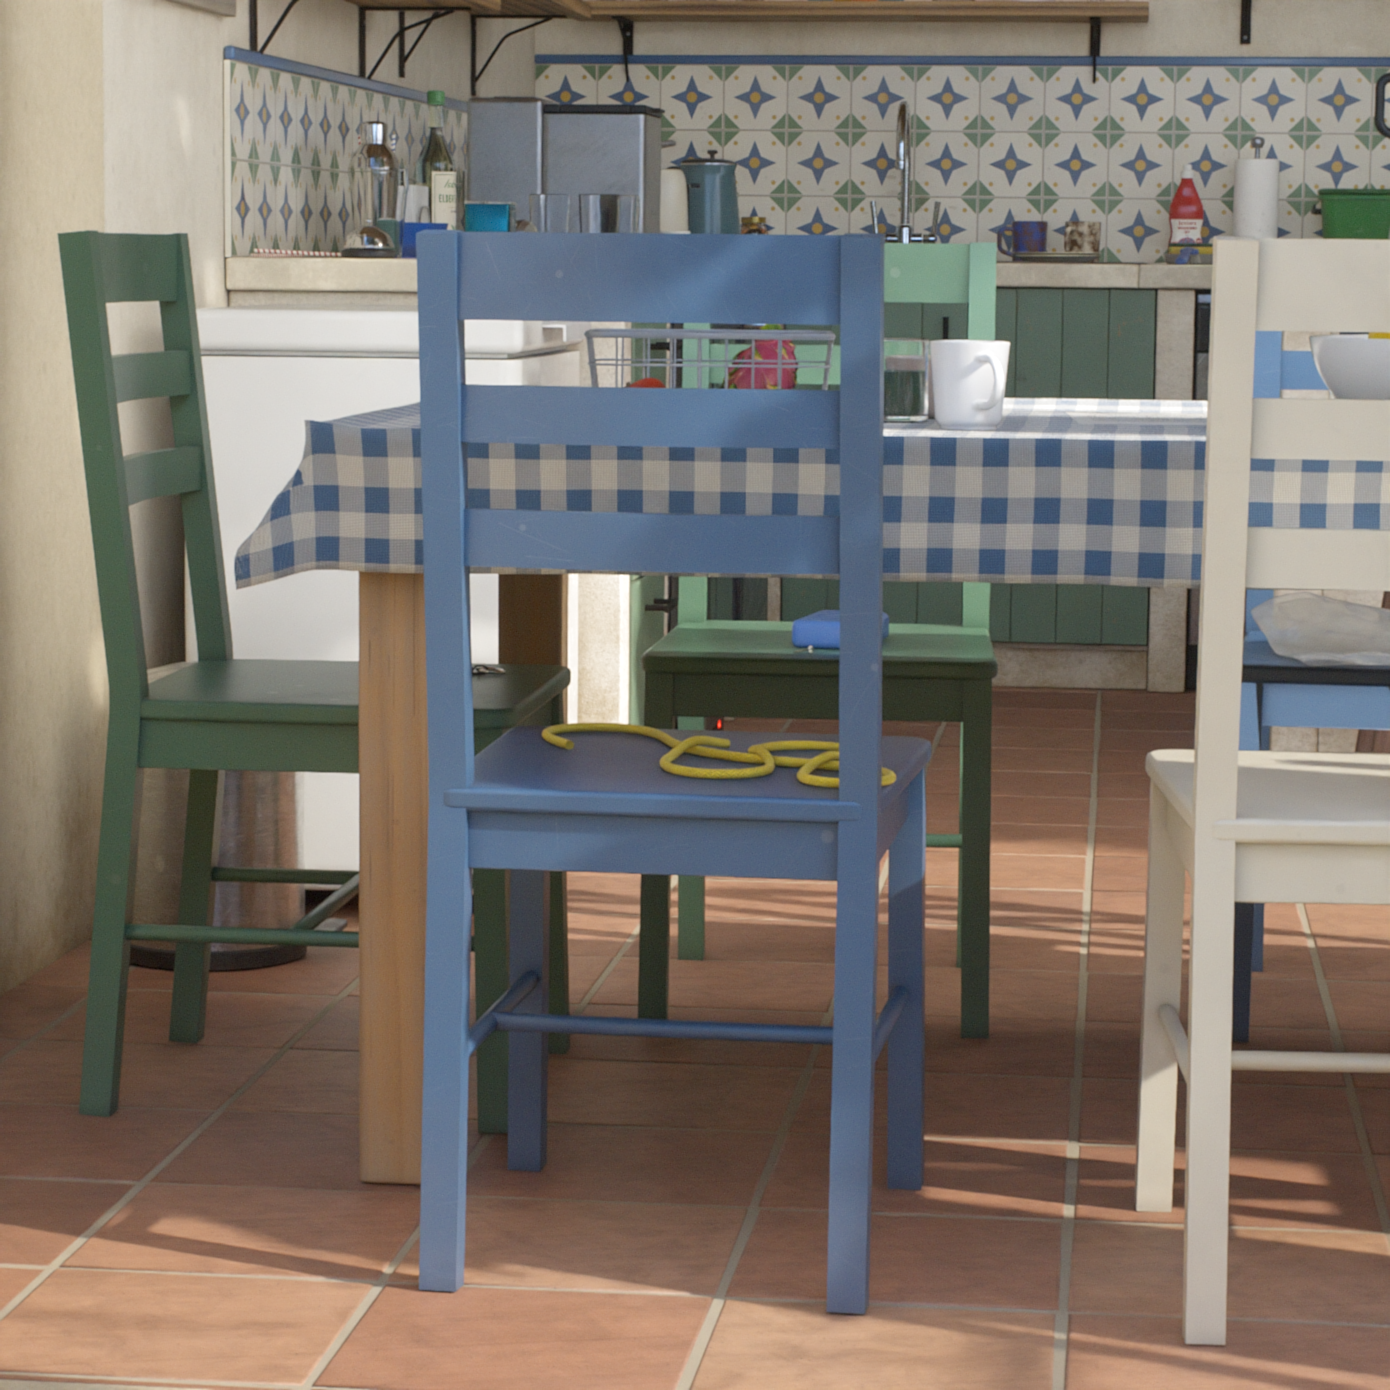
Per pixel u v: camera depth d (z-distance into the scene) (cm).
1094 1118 391.3
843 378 307.7
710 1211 351.9
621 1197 356.8
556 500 345.7
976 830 428.0
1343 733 615.9
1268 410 300.6
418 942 356.8
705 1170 367.8
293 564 348.3
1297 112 817.5
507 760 338.3
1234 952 429.1
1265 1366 304.0
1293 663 426.5
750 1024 339.3
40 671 463.7
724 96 832.4
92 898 490.0
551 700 414.5
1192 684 783.5
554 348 533.6
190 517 416.4
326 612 498.2
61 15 465.9
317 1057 417.3
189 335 413.8
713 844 319.2
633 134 668.9
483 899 379.1
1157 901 348.5
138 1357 303.5
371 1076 359.1
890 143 829.2
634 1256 335.6
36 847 463.9
